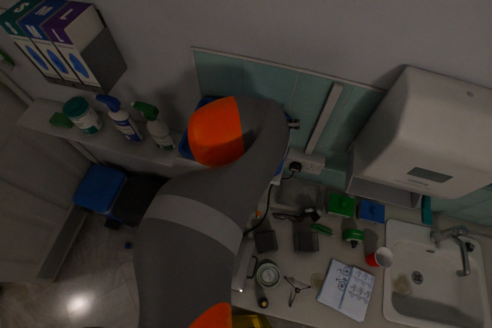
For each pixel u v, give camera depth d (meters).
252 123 0.367
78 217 1.736
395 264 1.085
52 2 0.553
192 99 0.821
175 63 0.689
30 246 1.362
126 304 1.573
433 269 1.079
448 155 0.471
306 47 0.543
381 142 0.535
